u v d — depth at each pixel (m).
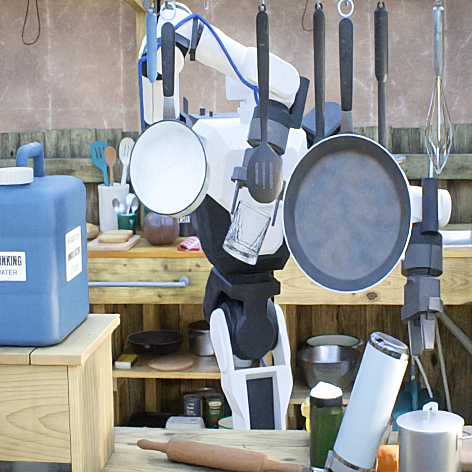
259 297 2.852
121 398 4.767
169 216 2.171
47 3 5.039
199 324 4.730
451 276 4.260
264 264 2.840
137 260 4.397
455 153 4.860
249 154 2.570
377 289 4.300
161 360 4.599
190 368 4.528
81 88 5.064
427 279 2.370
